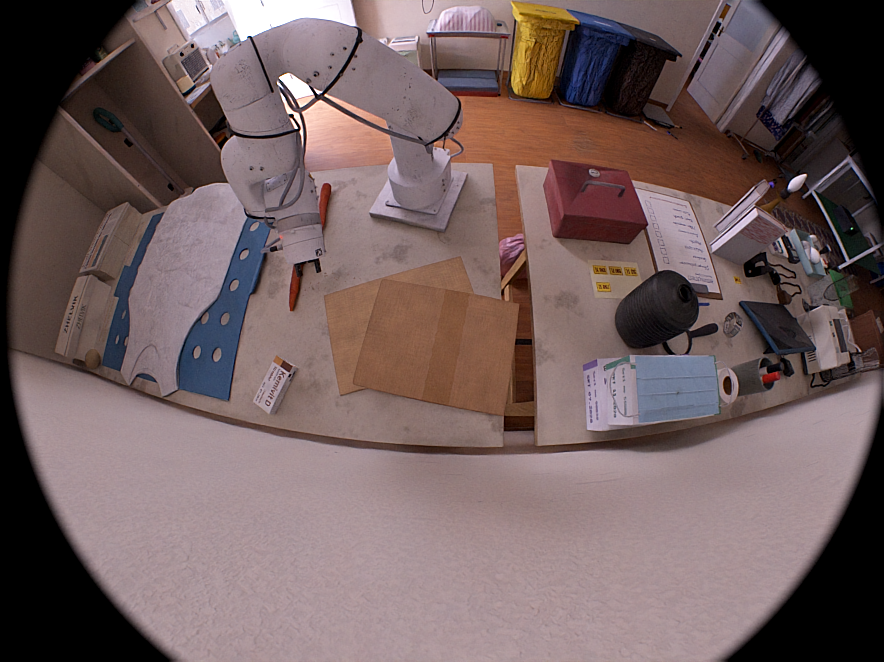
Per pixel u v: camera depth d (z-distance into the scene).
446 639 0.053
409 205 0.597
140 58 0.455
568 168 0.561
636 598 0.058
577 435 0.460
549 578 0.086
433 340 0.519
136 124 0.727
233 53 0.179
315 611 0.058
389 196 0.622
